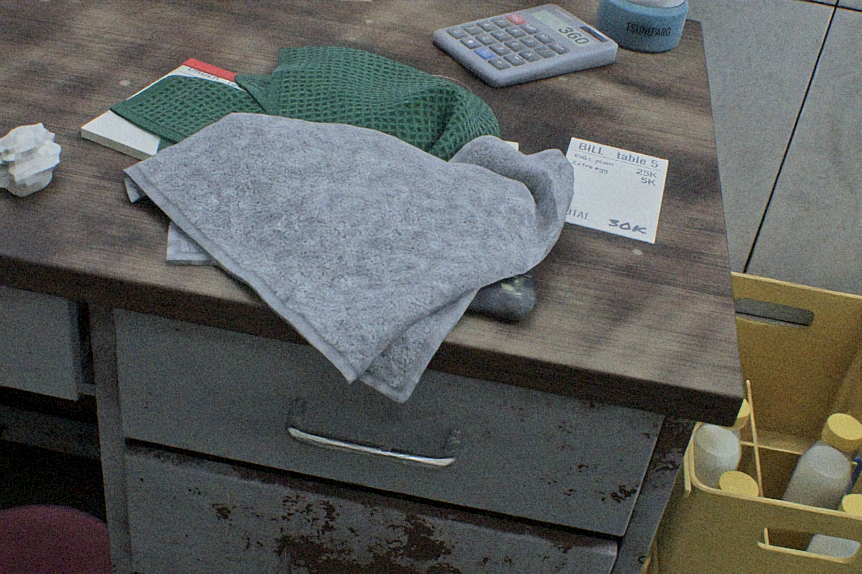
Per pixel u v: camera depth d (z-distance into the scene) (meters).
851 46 1.145
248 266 0.714
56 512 1.205
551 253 0.781
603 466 0.768
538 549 0.827
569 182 0.830
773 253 1.307
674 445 0.771
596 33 1.039
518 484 0.791
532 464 0.777
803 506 1.006
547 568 0.838
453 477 0.796
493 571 0.850
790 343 1.334
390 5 1.083
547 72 0.990
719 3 1.142
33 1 1.003
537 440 0.763
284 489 0.832
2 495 1.510
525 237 0.765
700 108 0.988
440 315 0.702
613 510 0.791
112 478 0.882
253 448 0.810
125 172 0.776
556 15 1.064
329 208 0.732
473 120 0.856
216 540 0.879
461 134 0.834
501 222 0.757
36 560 1.240
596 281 0.761
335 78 0.877
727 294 0.768
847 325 1.306
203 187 0.750
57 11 0.992
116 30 0.974
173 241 0.733
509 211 0.767
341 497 0.831
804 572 1.054
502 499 0.802
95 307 0.778
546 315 0.725
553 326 0.717
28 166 0.747
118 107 0.847
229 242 0.727
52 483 1.538
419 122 0.837
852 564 1.038
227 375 0.772
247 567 0.893
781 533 1.193
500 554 0.837
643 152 0.911
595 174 0.871
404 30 1.041
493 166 0.810
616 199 0.846
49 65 0.911
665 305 0.749
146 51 0.949
